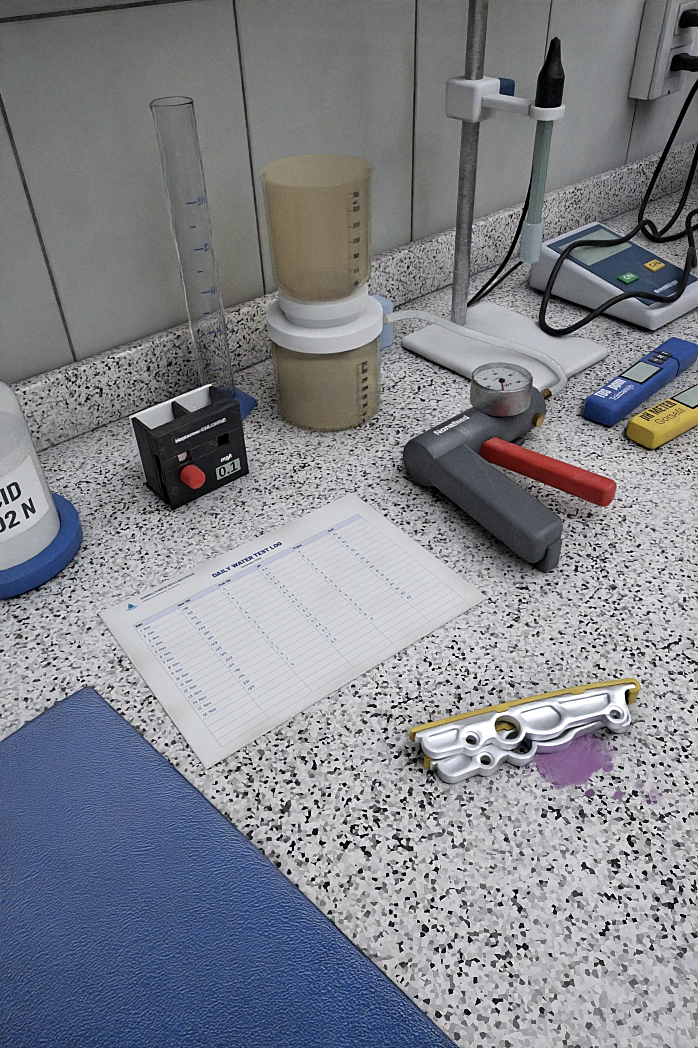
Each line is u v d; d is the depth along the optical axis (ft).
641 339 2.594
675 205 3.595
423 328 2.630
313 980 1.097
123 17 1.868
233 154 2.214
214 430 1.930
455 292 2.560
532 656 1.560
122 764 1.376
